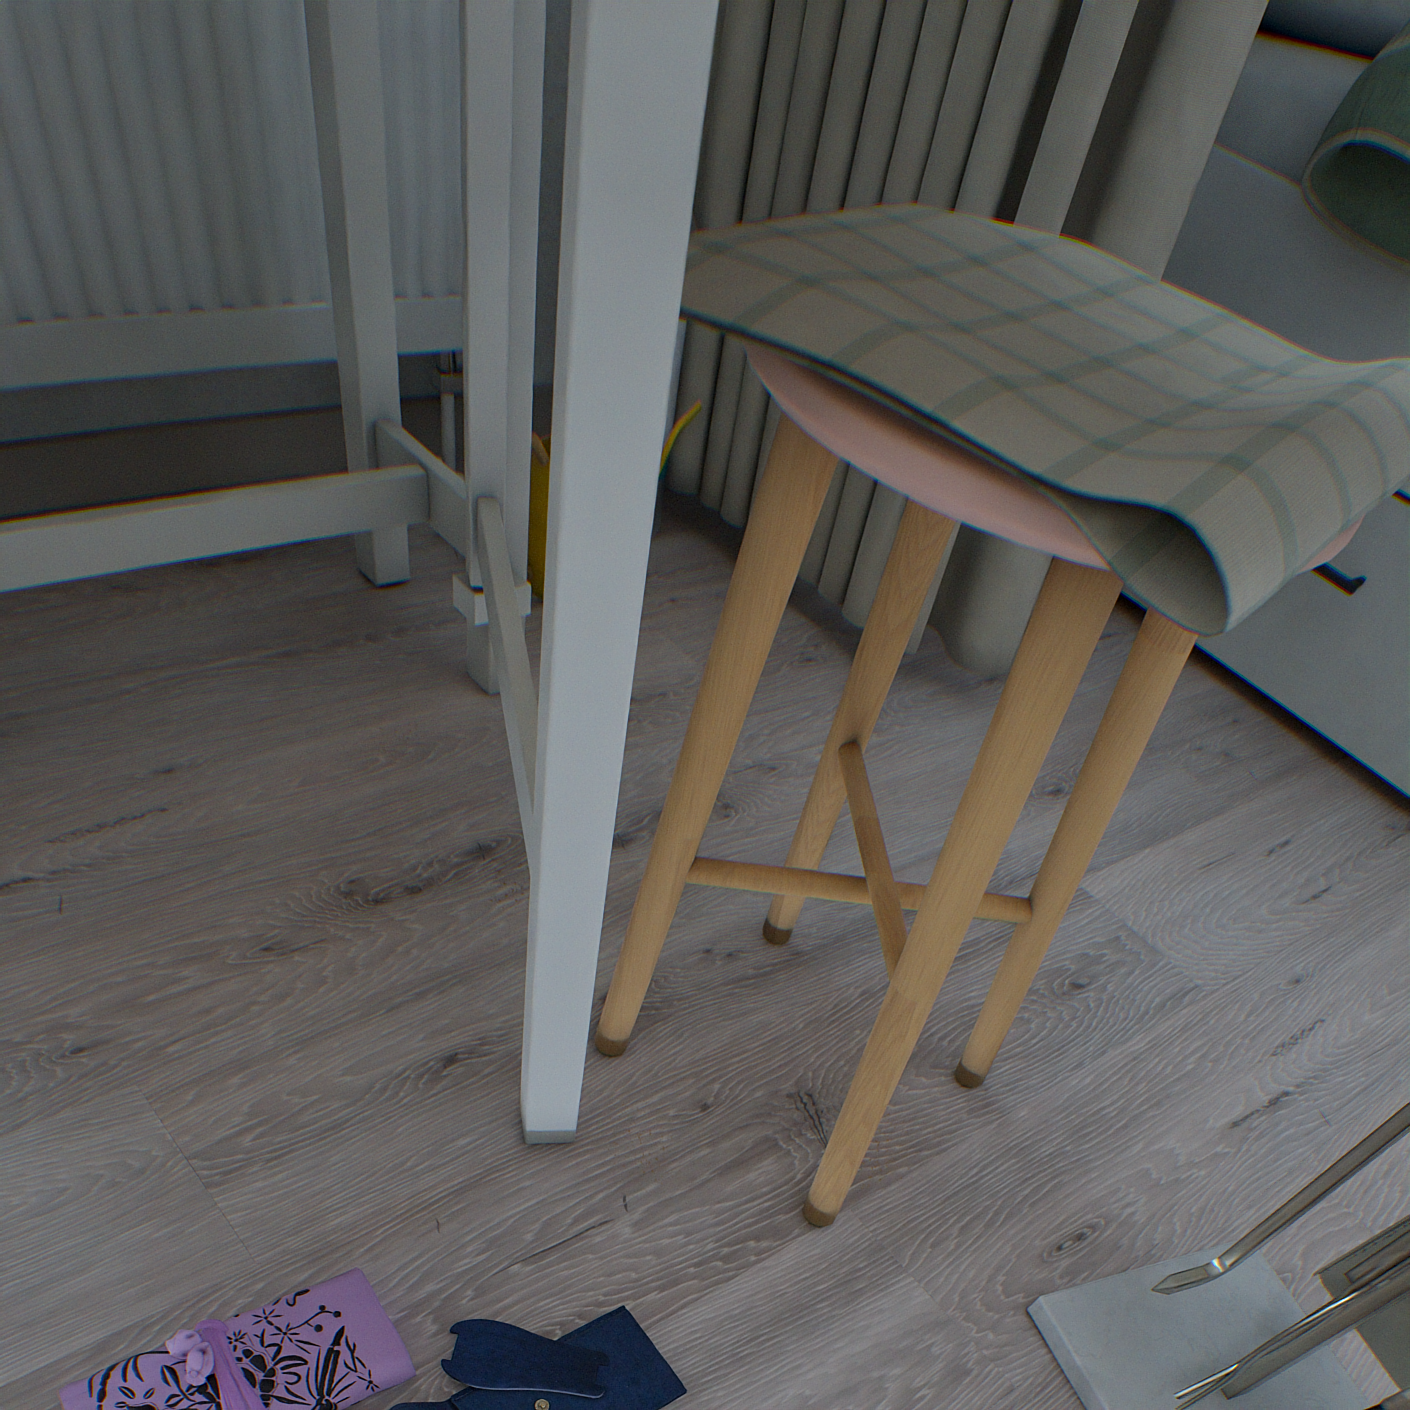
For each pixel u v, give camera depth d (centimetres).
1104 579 39.4
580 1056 65.3
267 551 106.2
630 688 44.2
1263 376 43.2
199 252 87.4
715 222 98.5
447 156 92.6
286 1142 70.1
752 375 105.4
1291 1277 79.6
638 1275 69.6
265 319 93.9
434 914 83.4
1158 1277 74.5
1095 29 69.7
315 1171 69.4
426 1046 76.3
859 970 88.7
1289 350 46.0
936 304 40.5
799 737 105.2
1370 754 118.5
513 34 61.4
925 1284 73.2
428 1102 73.8
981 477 35.6
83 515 78.2
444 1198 70.0
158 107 79.1
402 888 84.3
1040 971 92.9
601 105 28.3
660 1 26.6
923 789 104.3
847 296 37.6
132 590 98.9
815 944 89.4
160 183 82.4
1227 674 129.9
